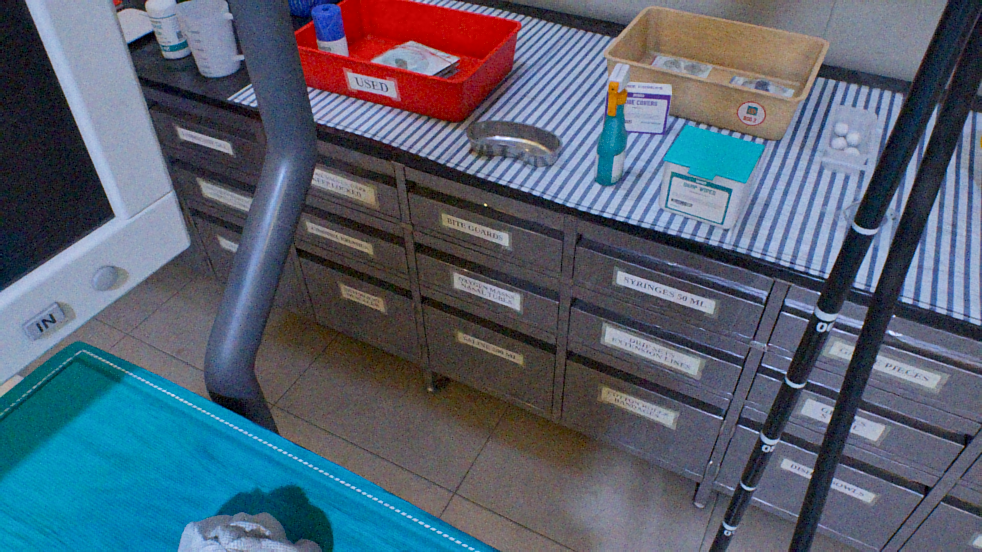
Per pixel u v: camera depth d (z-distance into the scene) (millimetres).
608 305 1441
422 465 1851
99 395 385
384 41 1781
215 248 2086
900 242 366
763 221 1245
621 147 1275
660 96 1392
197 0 2004
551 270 1458
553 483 1807
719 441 1544
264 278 389
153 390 387
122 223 308
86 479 347
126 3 1998
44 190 272
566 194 1311
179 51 1730
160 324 2234
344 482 344
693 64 1662
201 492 341
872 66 1626
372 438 1914
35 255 282
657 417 1596
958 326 1072
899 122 240
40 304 288
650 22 1669
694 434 1572
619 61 1462
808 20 1629
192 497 339
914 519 1409
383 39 1786
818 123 1477
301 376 2073
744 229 1230
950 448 1254
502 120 1433
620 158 1289
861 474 1402
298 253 1892
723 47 1625
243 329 389
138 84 284
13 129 251
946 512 1357
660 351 1453
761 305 1255
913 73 1594
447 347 1827
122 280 322
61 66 253
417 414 1969
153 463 353
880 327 389
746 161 1187
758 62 1605
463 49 1704
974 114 1494
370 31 1792
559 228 1411
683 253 1263
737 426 1487
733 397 1436
